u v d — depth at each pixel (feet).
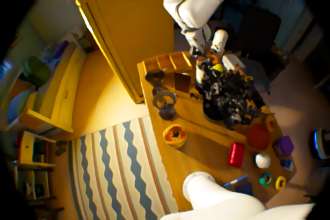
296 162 2.684
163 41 2.514
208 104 1.243
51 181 2.866
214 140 1.318
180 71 1.788
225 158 1.202
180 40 6.521
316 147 2.294
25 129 2.326
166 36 2.407
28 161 1.907
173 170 1.191
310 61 6.069
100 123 4.170
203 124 1.425
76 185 2.938
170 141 1.241
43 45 4.441
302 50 4.978
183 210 0.957
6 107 1.769
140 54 2.636
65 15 4.107
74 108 4.634
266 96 4.283
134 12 1.606
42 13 2.837
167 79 1.806
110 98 4.712
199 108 1.534
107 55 2.173
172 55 1.970
